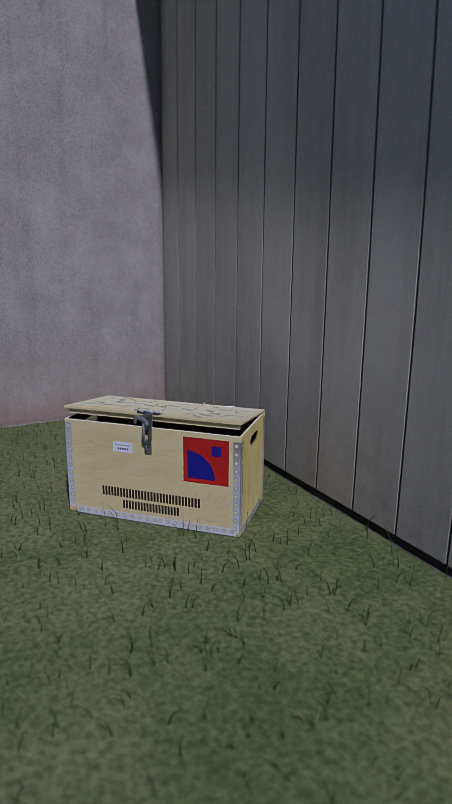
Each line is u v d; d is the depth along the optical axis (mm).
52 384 3021
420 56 1496
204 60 2510
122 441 1887
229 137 2399
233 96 2335
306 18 1879
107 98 2829
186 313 2964
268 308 2286
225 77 2372
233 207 2435
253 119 2226
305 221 2015
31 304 2881
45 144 2743
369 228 1743
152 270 3143
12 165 2695
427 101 1496
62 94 2727
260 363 2392
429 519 1660
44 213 2813
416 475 1687
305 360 2108
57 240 2871
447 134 1454
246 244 2377
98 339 3085
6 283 2802
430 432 1622
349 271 1845
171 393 3257
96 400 2071
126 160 2943
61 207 2845
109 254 3012
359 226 1781
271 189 2174
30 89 2656
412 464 1697
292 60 1971
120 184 2957
